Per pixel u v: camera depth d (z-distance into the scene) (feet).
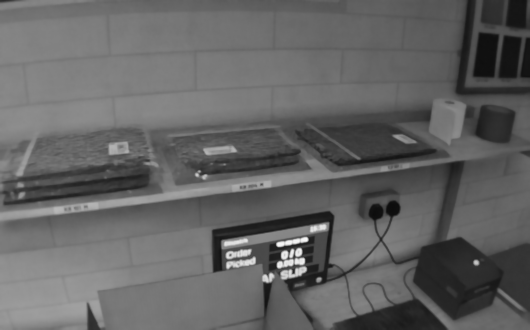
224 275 3.454
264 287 4.358
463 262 4.667
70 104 3.459
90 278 4.150
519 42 4.978
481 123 4.209
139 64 3.550
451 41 4.632
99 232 3.998
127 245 4.168
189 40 3.629
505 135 4.098
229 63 3.836
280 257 4.269
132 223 4.092
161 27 3.498
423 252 4.950
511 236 6.616
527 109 5.573
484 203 5.969
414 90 4.703
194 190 2.926
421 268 5.008
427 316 4.293
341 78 4.316
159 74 3.648
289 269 4.377
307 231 4.265
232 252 4.037
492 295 4.641
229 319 3.578
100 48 3.377
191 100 3.843
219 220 4.436
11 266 3.779
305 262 4.417
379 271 5.420
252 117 4.128
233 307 3.561
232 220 4.495
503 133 4.086
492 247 6.503
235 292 3.531
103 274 4.188
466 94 5.018
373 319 4.265
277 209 4.645
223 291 3.488
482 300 4.579
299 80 4.154
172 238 4.317
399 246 5.601
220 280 3.452
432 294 4.840
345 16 4.059
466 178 5.594
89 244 4.011
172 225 4.259
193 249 4.458
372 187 5.018
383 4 4.153
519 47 5.008
